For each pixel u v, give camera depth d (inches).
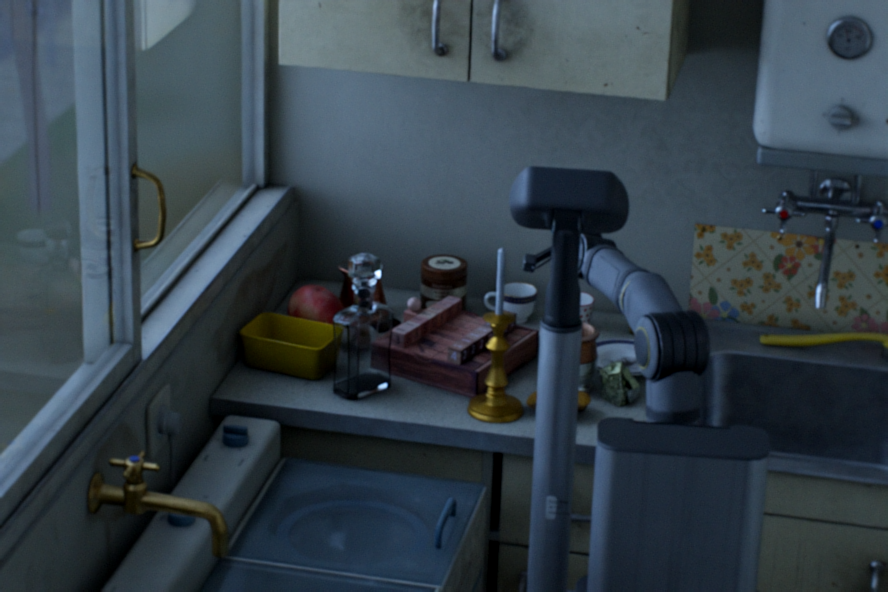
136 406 123.95
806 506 132.10
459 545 127.75
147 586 117.13
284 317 143.59
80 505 116.67
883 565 132.37
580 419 136.19
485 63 135.81
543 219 107.91
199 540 121.98
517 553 137.61
